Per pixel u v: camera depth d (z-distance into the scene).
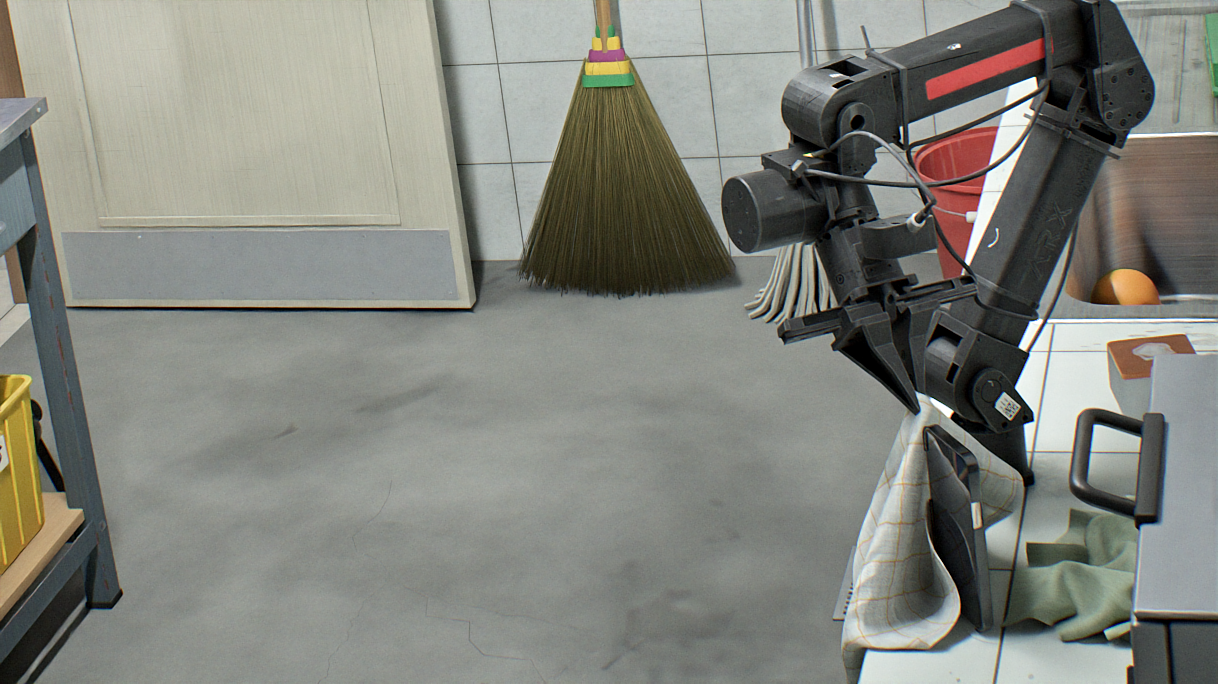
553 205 4.816
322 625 3.826
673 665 3.593
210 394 4.655
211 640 3.829
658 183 4.752
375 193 4.817
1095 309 2.513
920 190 2.076
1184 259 2.950
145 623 3.904
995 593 2.052
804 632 3.628
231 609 3.908
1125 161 2.940
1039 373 2.405
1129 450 2.243
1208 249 2.940
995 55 2.105
